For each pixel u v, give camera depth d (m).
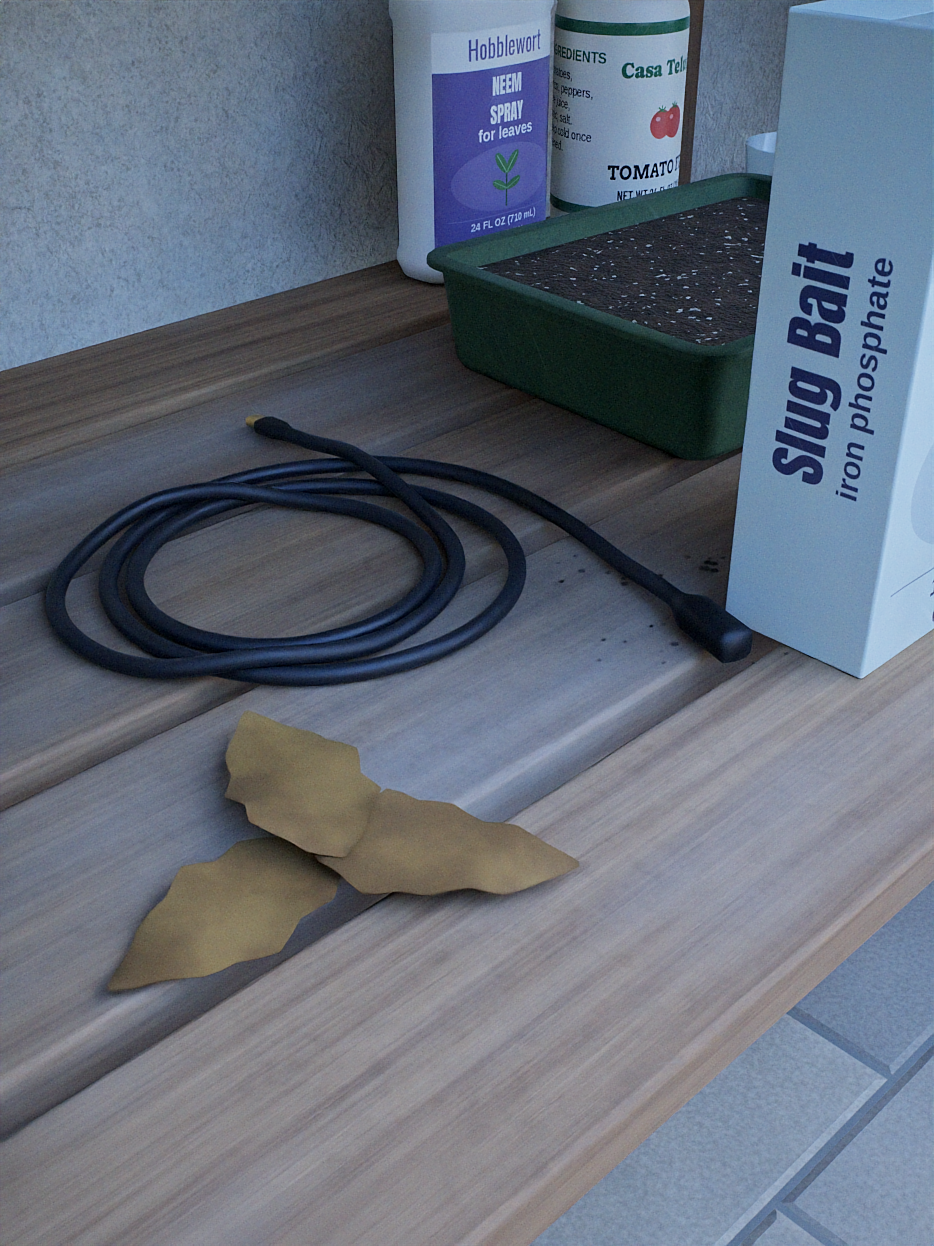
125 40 0.758
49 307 0.787
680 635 0.500
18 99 0.730
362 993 0.355
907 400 0.422
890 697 0.467
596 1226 0.626
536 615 0.512
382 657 0.474
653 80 0.826
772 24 1.143
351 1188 0.307
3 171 0.739
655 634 0.501
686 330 0.627
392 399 0.684
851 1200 0.638
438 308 0.797
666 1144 0.663
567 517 0.561
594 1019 0.348
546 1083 0.331
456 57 0.760
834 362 0.435
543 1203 0.312
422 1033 0.344
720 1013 0.350
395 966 0.363
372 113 0.893
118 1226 0.299
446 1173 0.310
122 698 0.467
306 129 0.863
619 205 0.766
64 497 0.594
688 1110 0.680
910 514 0.453
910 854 0.401
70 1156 0.314
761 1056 0.708
